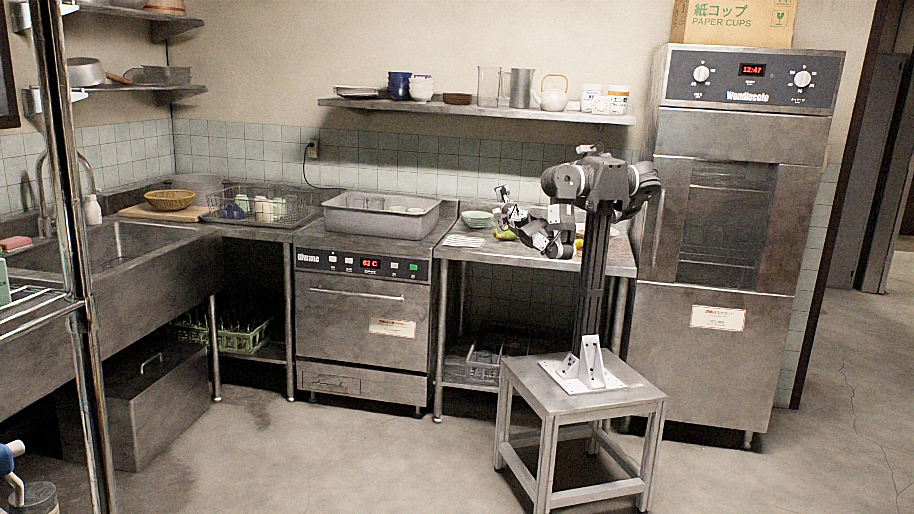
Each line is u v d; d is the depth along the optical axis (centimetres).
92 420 67.6
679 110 237.5
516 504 233.0
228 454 253.6
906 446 284.1
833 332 411.8
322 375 285.5
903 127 460.4
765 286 248.8
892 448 281.9
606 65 285.7
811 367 358.9
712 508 236.3
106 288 207.7
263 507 224.7
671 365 264.2
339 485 238.4
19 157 242.0
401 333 271.8
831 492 249.1
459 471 250.3
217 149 330.5
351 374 281.9
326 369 283.6
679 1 254.8
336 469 247.7
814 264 291.6
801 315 298.7
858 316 443.0
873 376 351.6
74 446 241.3
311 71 311.0
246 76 317.7
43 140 252.2
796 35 268.9
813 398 323.4
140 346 273.1
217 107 324.8
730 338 256.7
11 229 235.2
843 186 280.7
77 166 61.4
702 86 233.7
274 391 303.4
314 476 242.8
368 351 277.1
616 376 230.2
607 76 286.8
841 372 354.6
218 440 262.5
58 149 59.6
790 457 271.1
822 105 228.2
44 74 57.7
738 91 232.0
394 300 261.7
